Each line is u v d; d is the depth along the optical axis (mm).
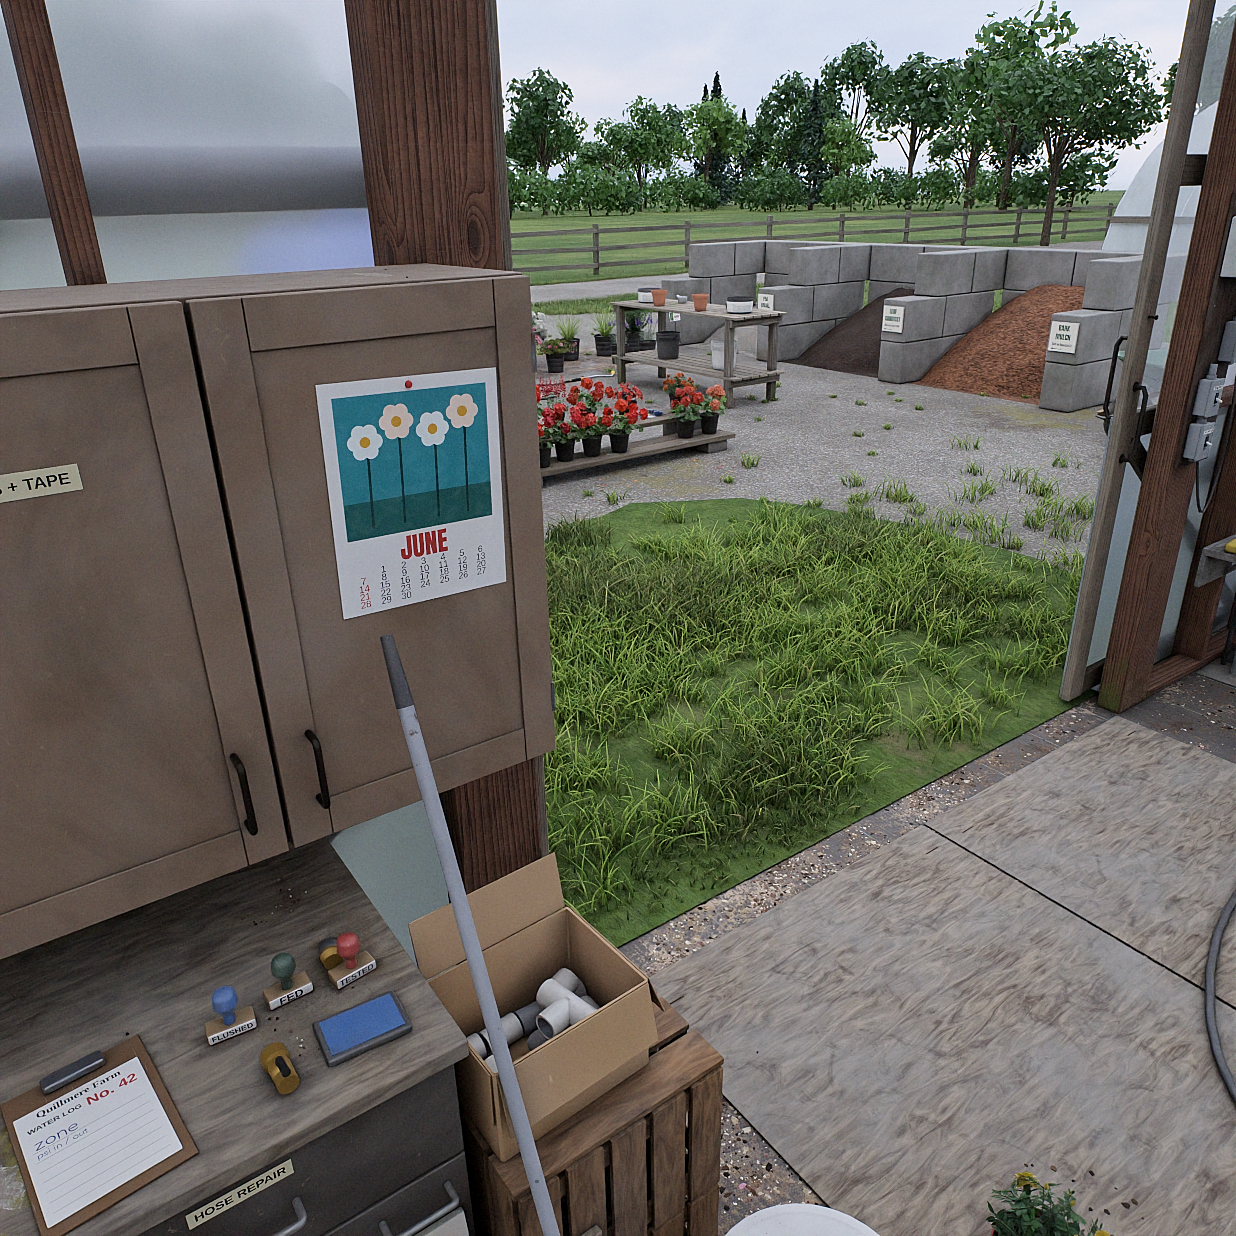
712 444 7128
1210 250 2875
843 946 2451
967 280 9581
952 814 2956
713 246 12054
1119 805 2978
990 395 8880
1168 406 3087
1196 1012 2228
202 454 1068
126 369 1001
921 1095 2042
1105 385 8330
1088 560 3342
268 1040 1228
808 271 10710
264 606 1165
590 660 3998
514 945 1512
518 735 1462
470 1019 1501
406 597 1277
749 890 2665
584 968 1569
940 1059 2125
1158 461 3156
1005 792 3057
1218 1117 1975
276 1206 1144
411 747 1217
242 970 1342
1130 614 3367
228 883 1515
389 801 1363
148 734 1137
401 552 1252
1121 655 3433
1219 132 2778
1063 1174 1870
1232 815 2917
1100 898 2592
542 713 1476
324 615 1219
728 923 2547
